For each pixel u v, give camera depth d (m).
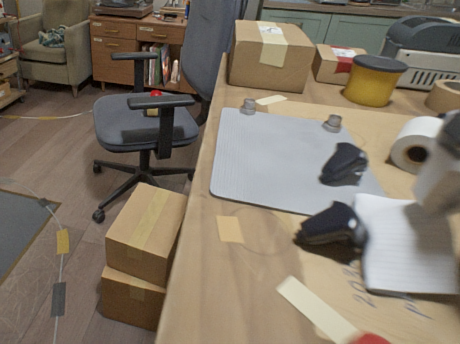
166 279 0.919
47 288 1.143
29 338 0.994
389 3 1.940
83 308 1.085
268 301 0.261
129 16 2.478
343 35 1.941
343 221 0.287
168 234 0.927
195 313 0.250
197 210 0.350
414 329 0.245
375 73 0.588
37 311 1.069
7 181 1.652
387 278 0.267
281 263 0.294
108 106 1.438
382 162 0.449
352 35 1.928
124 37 2.416
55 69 2.475
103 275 0.952
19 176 1.696
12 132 2.096
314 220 0.305
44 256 1.262
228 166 0.418
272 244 0.313
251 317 0.249
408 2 2.076
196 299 0.260
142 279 0.942
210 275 0.280
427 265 0.264
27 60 2.532
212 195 0.371
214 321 0.245
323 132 0.512
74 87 2.558
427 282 0.263
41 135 2.077
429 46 0.661
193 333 0.236
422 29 0.650
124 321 1.039
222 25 1.115
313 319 0.248
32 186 1.629
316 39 1.986
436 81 0.630
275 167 0.421
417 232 0.270
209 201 0.364
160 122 1.133
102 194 1.597
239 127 0.515
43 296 1.116
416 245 0.269
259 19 2.085
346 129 0.524
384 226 0.287
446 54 0.659
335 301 0.263
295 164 0.429
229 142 0.473
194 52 1.367
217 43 1.151
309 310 0.255
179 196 1.075
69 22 2.632
